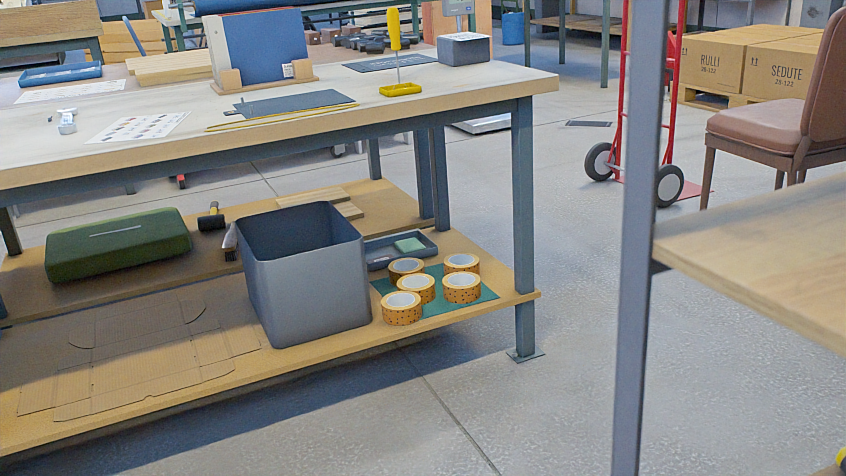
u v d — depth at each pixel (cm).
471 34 200.9
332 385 204.6
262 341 188.3
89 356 187.4
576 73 608.1
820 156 241.0
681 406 183.7
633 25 52.6
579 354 209.6
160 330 197.6
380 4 474.8
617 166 334.8
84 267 230.9
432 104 163.6
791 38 431.3
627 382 63.9
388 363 213.0
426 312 195.6
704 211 61.6
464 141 435.5
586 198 328.6
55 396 171.2
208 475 173.3
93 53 356.5
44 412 165.8
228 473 173.4
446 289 199.2
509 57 712.4
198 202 366.8
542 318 230.6
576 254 273.5
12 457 185.6
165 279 229.6
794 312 45.4
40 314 214.8
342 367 213.0
